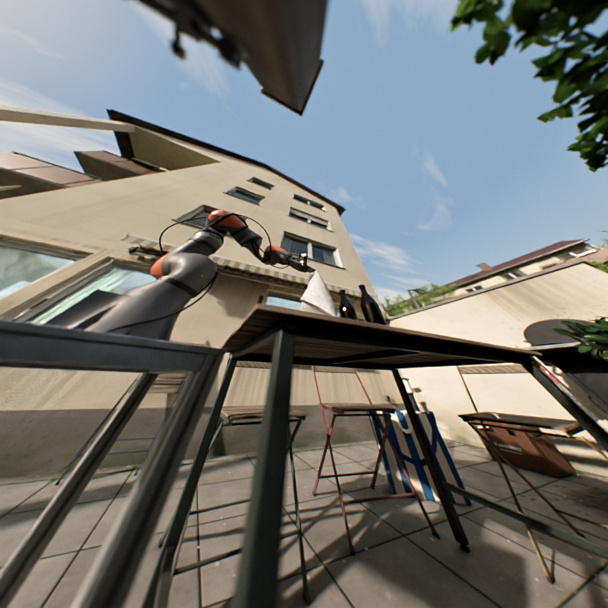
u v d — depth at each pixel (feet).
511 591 1.607
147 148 24.719
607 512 2.689
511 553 1.977
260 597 0.454
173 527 1.414
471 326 6.968
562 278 5.497
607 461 3.868
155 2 0.503
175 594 1.514
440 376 7.153
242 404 5.219
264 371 6.161
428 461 2.560
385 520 2.407
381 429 3.646
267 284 9.637
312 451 4.751
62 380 4.221
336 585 1.616
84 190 9.632
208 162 26.115
